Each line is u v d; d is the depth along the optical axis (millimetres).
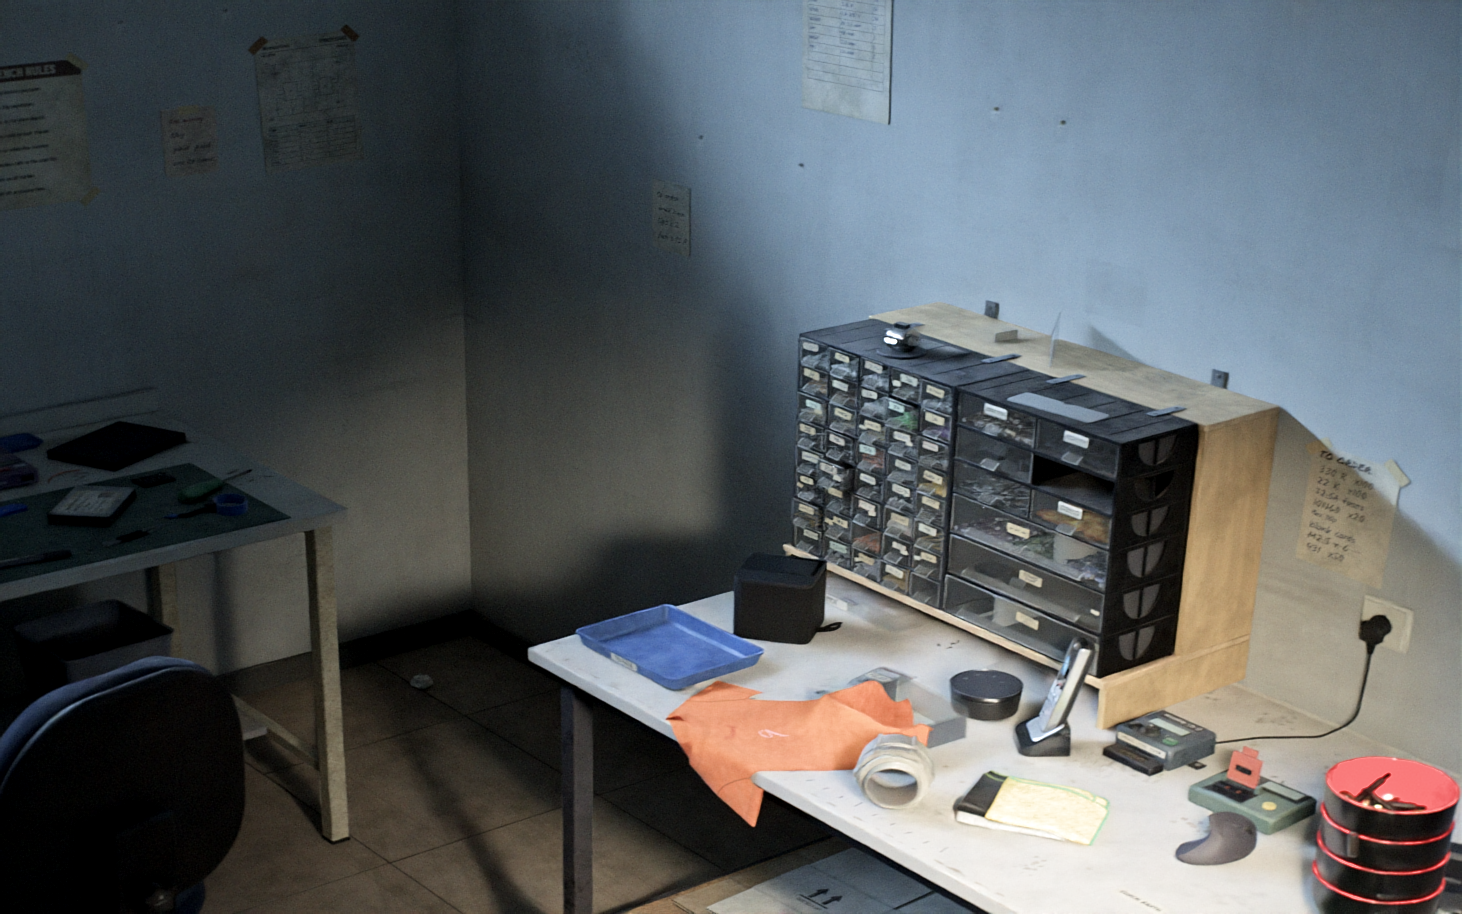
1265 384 3519
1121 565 3436
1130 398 3527
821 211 4170
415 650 5376
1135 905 3054
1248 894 3085
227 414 4880
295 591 5137
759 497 4520
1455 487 3312
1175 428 3403
